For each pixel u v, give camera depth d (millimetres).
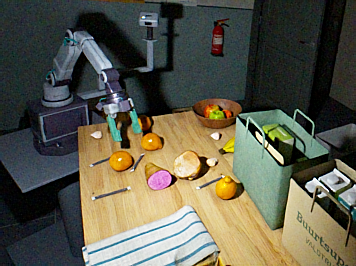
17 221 1502
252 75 3484
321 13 2662
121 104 960
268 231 870
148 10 2529
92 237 716
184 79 2955
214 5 2912
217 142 1267
